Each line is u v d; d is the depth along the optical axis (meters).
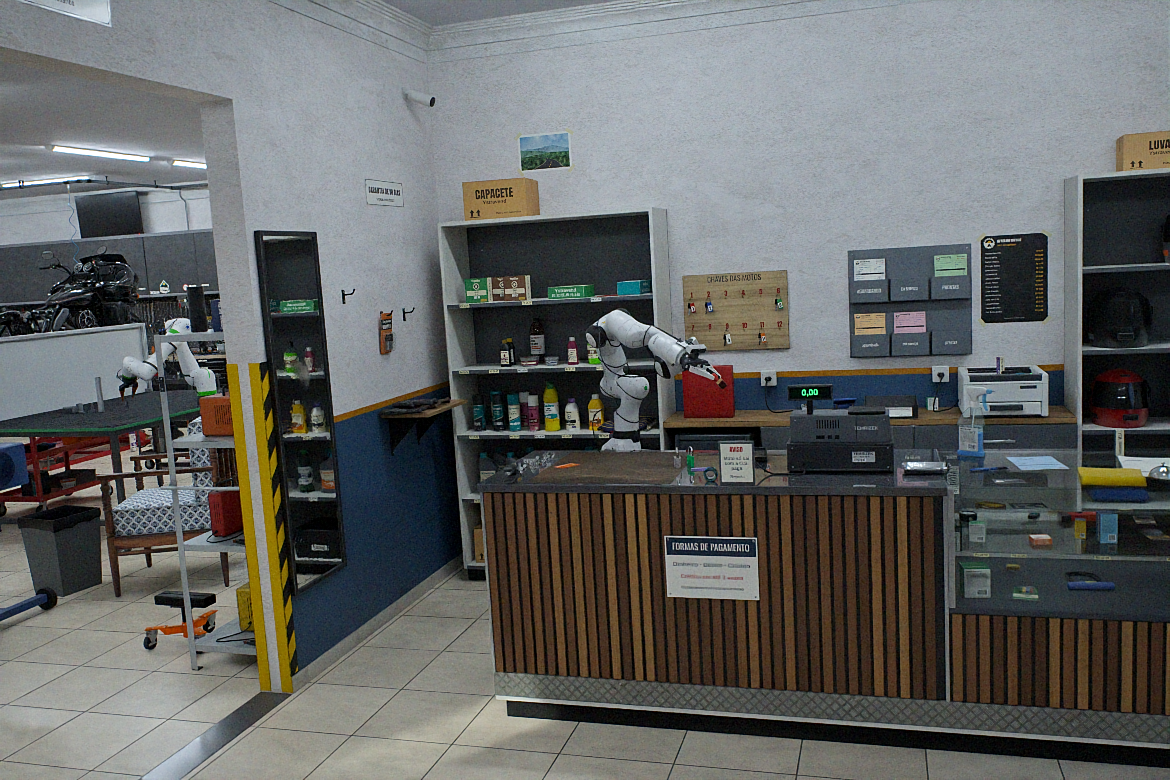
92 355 7.923
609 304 5.365
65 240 12.766
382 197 4.955
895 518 3.245
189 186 12.278
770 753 3.401
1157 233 4.583
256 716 3.933
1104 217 4.636
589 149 5.287
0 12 2.820
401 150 5.168
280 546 4.060
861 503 3.260
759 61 4.982
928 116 4.797
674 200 5.197
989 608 3.203
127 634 4.961
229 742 3.727
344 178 4.612
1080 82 4.594
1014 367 4.783
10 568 6.300
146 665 4.536
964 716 3.259
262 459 4.008
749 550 3.384
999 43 4.666
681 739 3.537
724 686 3.484
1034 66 4.638
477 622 4.834
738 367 5.223
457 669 4.278
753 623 3.419
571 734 3.628
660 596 3.502
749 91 5.015
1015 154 4.712
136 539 5.535
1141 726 3.109
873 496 3.246
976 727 3.253
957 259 4.841
